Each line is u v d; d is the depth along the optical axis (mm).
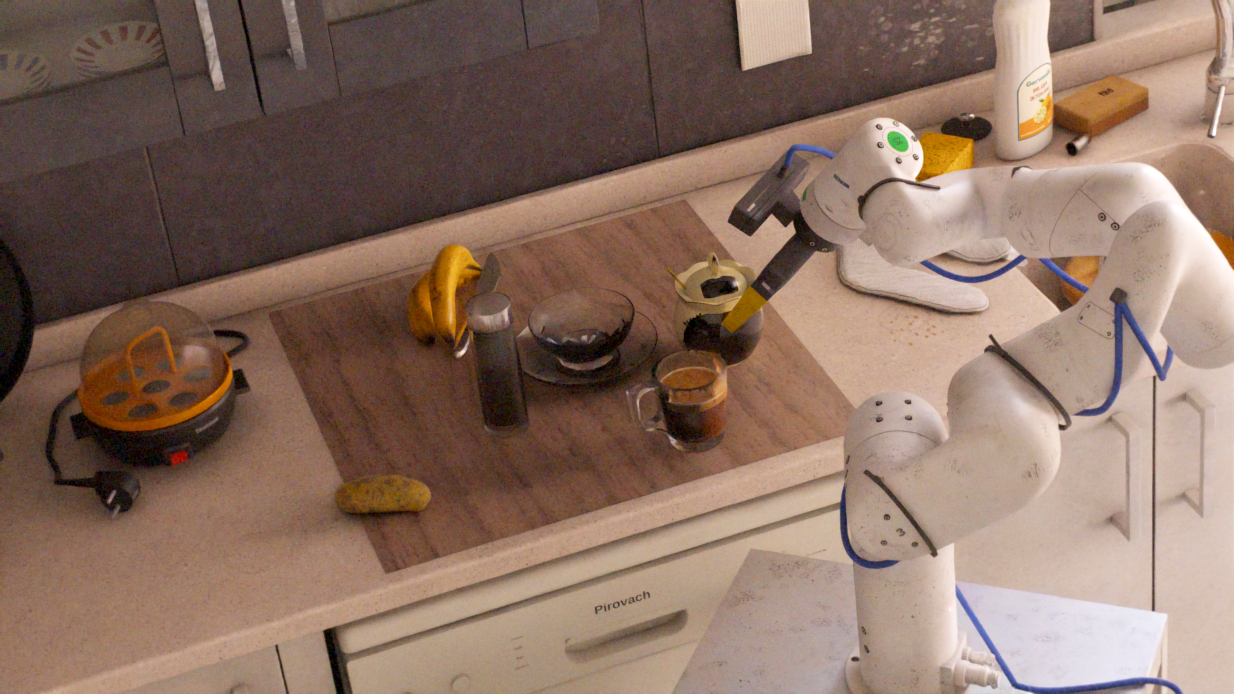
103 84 2422
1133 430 2691
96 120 2437
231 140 2854
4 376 2818
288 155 2888
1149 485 2791
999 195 2476
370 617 2508
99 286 2884
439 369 2793
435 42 2524
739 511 2598
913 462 2130
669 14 2974
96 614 2479
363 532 2548
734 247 2956
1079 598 2837
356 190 2940
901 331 2763
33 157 2433
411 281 2965
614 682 2649
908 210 2431
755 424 2637
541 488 2579
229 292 2924
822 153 2588
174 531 2585
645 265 2940
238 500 2620
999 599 2473
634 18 2960
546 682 2611
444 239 2991
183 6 2412
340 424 2720
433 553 2503
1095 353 2135
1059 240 2310
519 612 2554
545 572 2545
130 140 2459
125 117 2446
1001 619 2447
